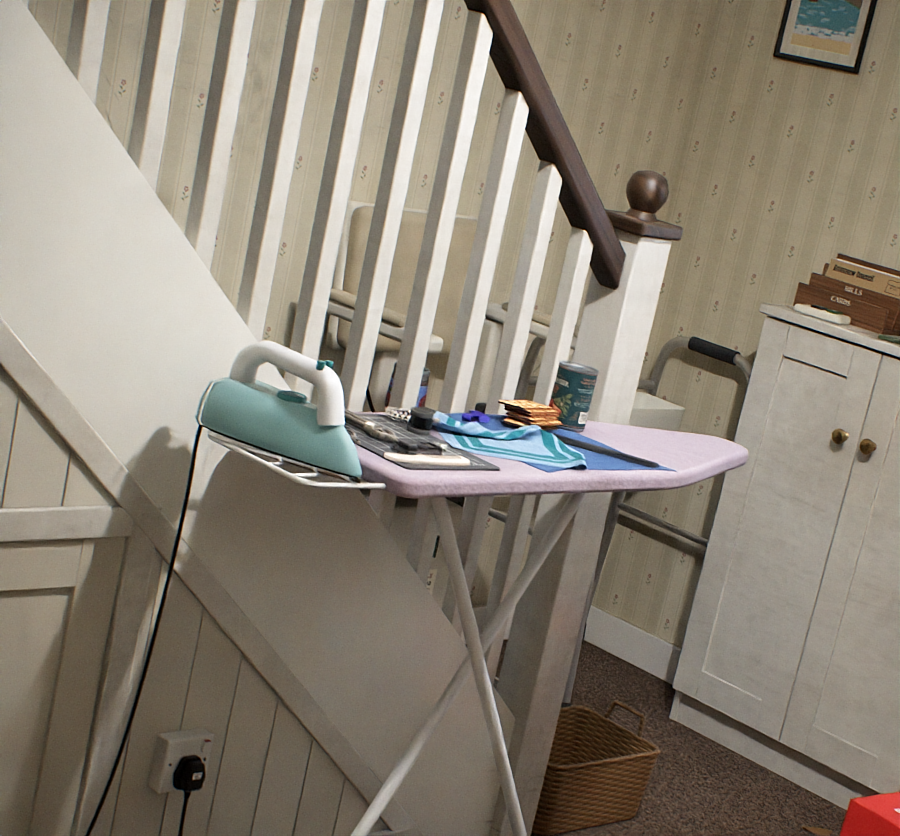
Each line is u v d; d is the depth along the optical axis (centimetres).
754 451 433.4
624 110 454.9
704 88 469.6
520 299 317.3
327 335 403.5
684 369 475.8
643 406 470.7
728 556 439.1
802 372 425.2
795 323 423.8
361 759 322.7
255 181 383.4
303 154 390.0
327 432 256.5
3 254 244.9
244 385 262.7
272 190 272.4
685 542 477.0
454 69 412.1
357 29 275.9
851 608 418.3
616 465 295.2
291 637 303.1
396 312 380.4
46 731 274.8
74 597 269.8
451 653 332.3
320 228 282.5
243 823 308.5
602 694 460.2
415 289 301.7
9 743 271.1
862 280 432.8
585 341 337.6
